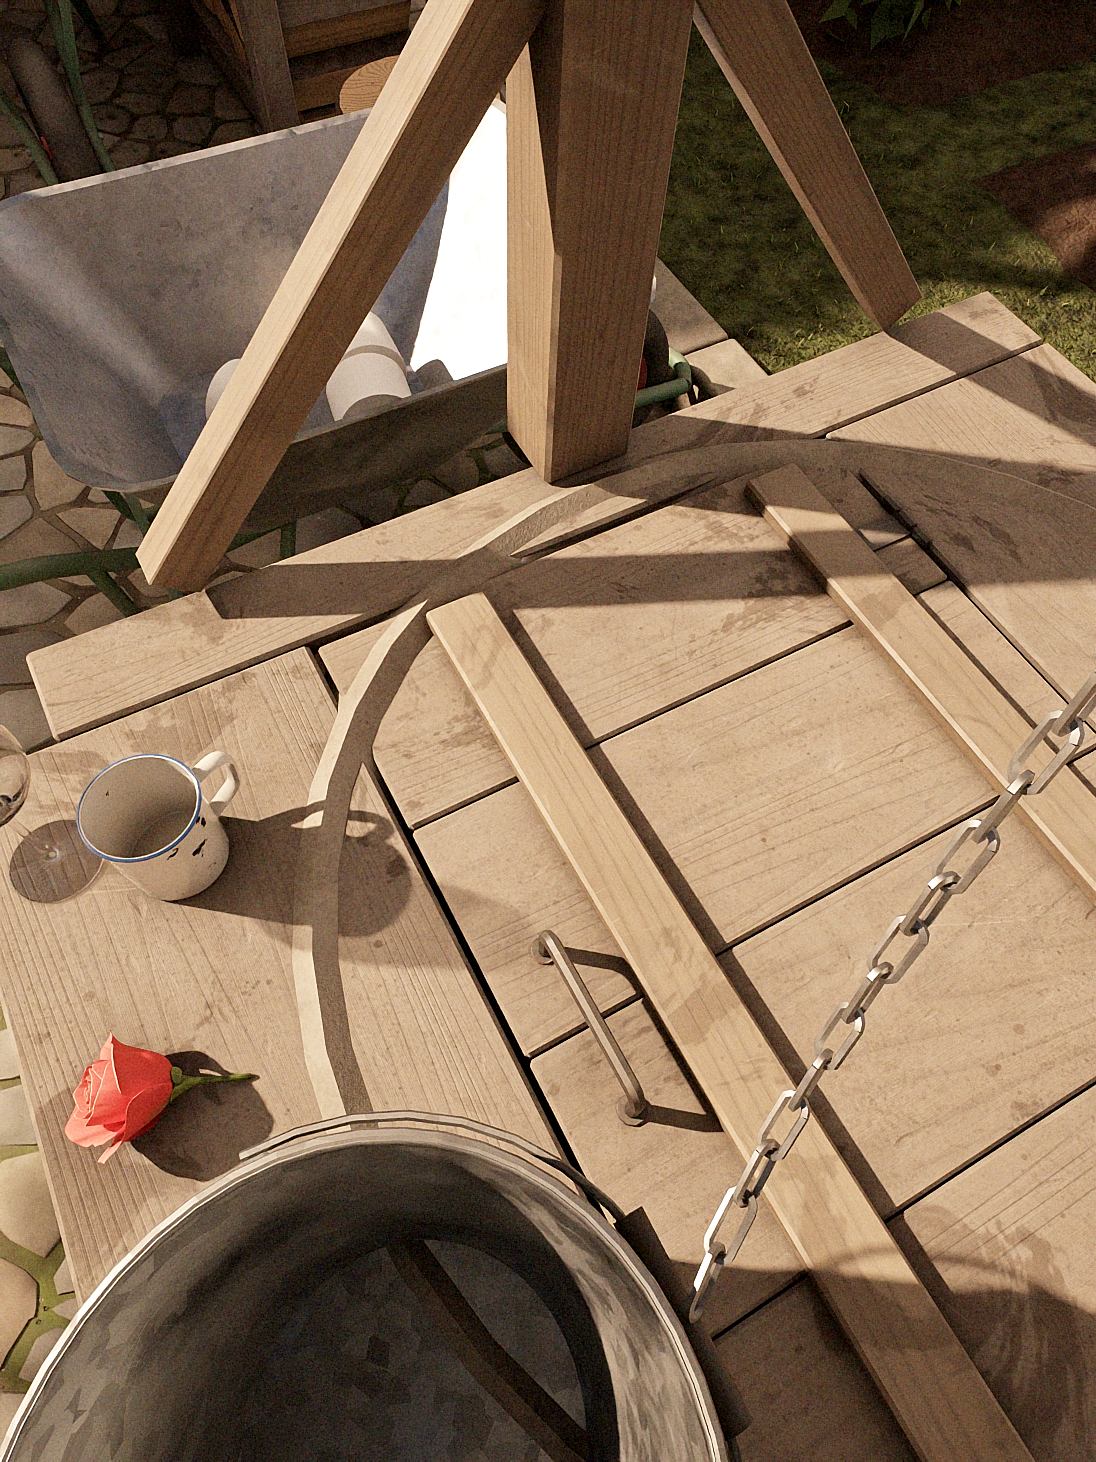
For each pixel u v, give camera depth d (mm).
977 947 738
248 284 1622
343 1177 465
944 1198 653
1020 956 736
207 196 1533
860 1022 400
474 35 603
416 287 1691
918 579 911
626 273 782
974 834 348
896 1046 700
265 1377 589
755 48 708
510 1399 583
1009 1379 606
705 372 1983
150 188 1495
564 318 787
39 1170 1358
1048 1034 708
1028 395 1034
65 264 1493
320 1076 670
